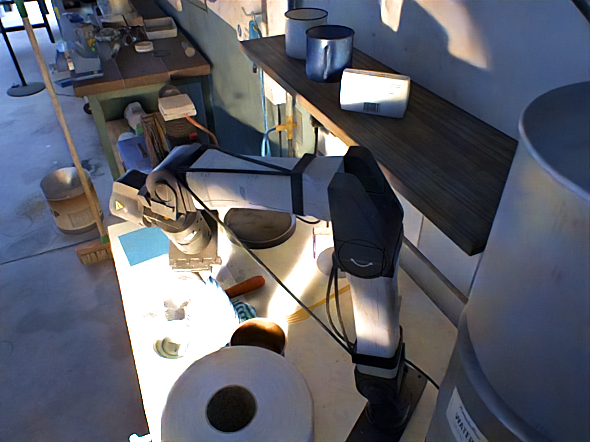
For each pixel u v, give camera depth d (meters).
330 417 0.758
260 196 0.534
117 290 2.220
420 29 0.784
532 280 0.299
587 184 0.246
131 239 1.117
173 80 2.088
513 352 0.334
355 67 0.894
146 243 1.104
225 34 1.856
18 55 4.943
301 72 0.880
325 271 0.853
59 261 2.389
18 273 2.326
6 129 3.582
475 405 0.399
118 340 1.989
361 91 0.717
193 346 0.842
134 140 2.632
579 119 0.292
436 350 0.855
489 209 0.533
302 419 0.548
